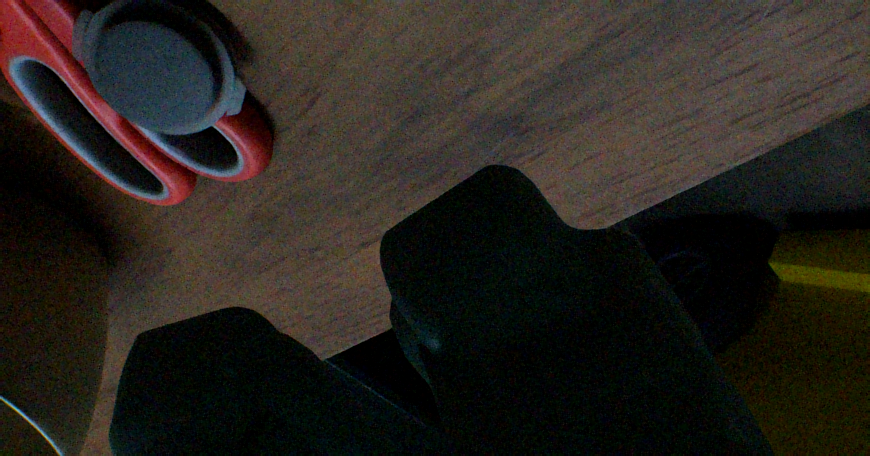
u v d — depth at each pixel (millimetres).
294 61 432
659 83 376
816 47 344
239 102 454
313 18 413
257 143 459
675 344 139
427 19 393
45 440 596
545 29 377
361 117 441
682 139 390
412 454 2630
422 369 157
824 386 1894
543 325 148
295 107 451
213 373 158
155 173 492
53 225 563
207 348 160
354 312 542
